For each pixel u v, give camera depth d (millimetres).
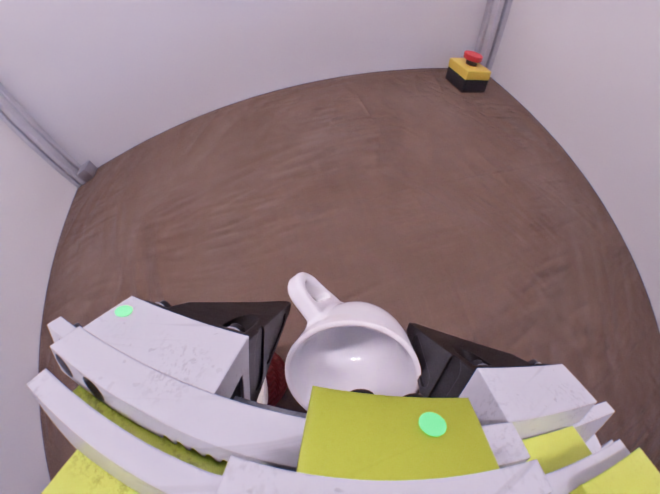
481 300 227
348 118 373
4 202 198
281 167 335
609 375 153
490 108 372
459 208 279
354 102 395
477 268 243
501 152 318
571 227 249
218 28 293
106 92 299
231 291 259
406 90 406
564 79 251
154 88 344
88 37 192
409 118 363
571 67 225
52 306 270
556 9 184
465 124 351
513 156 313
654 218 159
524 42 292
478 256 249
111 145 404
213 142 385
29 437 125
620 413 124
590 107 225
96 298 269
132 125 390
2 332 158
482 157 314
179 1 223
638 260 197
